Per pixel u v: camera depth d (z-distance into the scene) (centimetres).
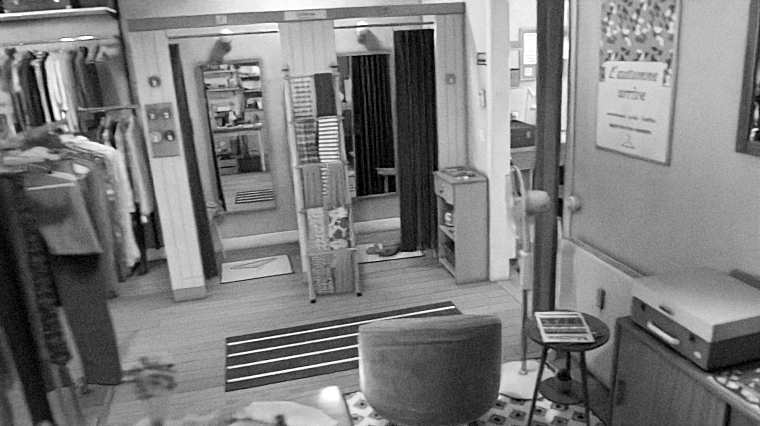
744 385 158.3
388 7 410.9
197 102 502.8
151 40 381.7
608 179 275.1
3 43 429.7
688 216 224.7
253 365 337.3
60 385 225.6
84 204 227.3
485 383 227.8
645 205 250.2
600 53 266.5
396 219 575.7
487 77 397.3
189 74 494.9
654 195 243.4
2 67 415.1
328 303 416.8
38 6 425.1
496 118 401.3
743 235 198.6
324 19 403.3
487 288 425.5
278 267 492.3
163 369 338.9
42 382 217.4
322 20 404.1
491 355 227.2
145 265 500.1
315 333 372.0
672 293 185.4
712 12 199.3
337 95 411.0
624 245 268.8
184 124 407.6
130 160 397.6
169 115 395.0
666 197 236.1
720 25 196.7
